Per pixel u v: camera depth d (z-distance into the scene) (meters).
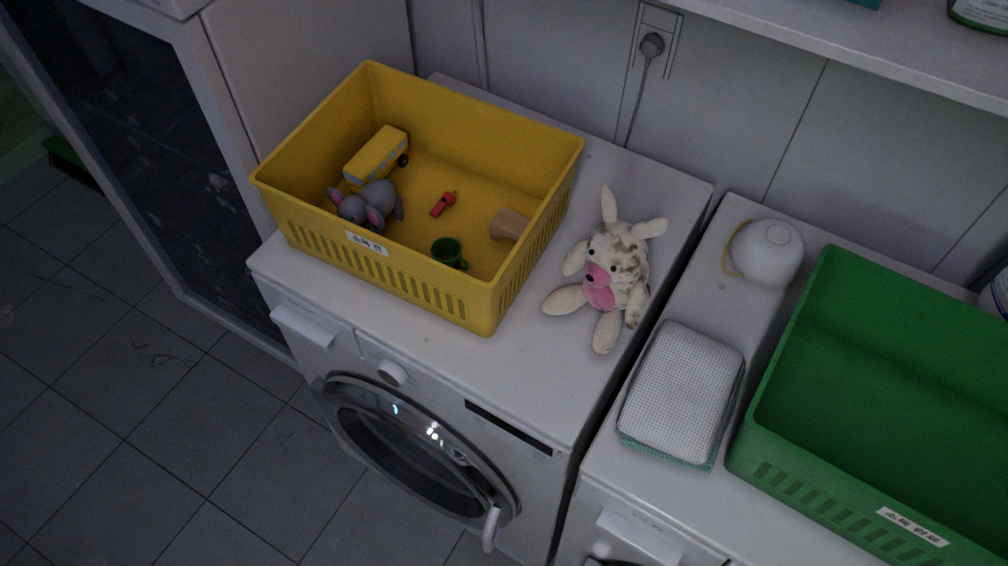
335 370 1.312
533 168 1.137
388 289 1.064
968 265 1.128
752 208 1.178
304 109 1.178
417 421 1.154
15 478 1.765
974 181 1.021
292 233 1.077
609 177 1.218
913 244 1.155
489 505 1.214
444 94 1.115
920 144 1.024
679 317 1.053
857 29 0.733
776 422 0.952
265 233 1.267
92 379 1.924
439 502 1.452
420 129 1.205
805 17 0.744
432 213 1.153
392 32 1.308
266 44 1.037
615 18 1.148
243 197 1.200
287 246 1.128
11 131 2.486
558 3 1.187
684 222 1.160
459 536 1.687
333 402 1.271
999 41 0.722
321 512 1.719
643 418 0.900
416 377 1.063
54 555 1.659
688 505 0.891
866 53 0.710
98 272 2.132
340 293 1.075
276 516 1.713
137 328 2.019
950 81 0.685
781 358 1.009
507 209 1.117
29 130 2.489
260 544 1.675
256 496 1.741
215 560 1.653
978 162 0.997
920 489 0.900
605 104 1.295
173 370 1.941
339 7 1.146
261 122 1.099
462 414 1.072
